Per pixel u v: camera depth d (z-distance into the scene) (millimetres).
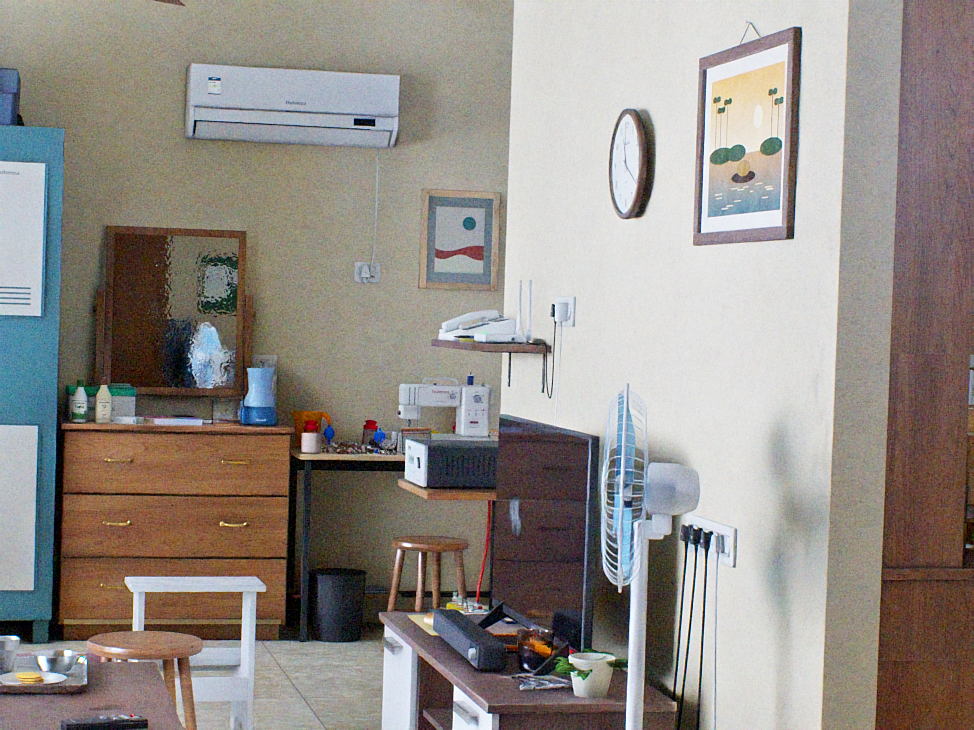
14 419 7766
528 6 6331
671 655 4822
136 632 5739
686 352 4775
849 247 3916
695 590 4668
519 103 6411
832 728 3943
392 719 5578
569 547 4838
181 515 7960
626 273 5255
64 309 8286
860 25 3905
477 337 6070
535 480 5165
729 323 4495
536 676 4795
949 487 4003
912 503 3986
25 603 7799
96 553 7890
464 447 6088
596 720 4514
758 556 4286
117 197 8318
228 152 8414
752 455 4336
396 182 8578
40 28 8225
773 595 4196
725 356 4515
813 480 4005
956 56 3974
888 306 3938
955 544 4010
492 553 8670
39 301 7770
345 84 8297
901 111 3952
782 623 4144
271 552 8045
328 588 8089
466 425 8342
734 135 4470
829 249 3957
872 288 3929
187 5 8355
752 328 4356
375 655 7838
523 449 5293
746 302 4395
